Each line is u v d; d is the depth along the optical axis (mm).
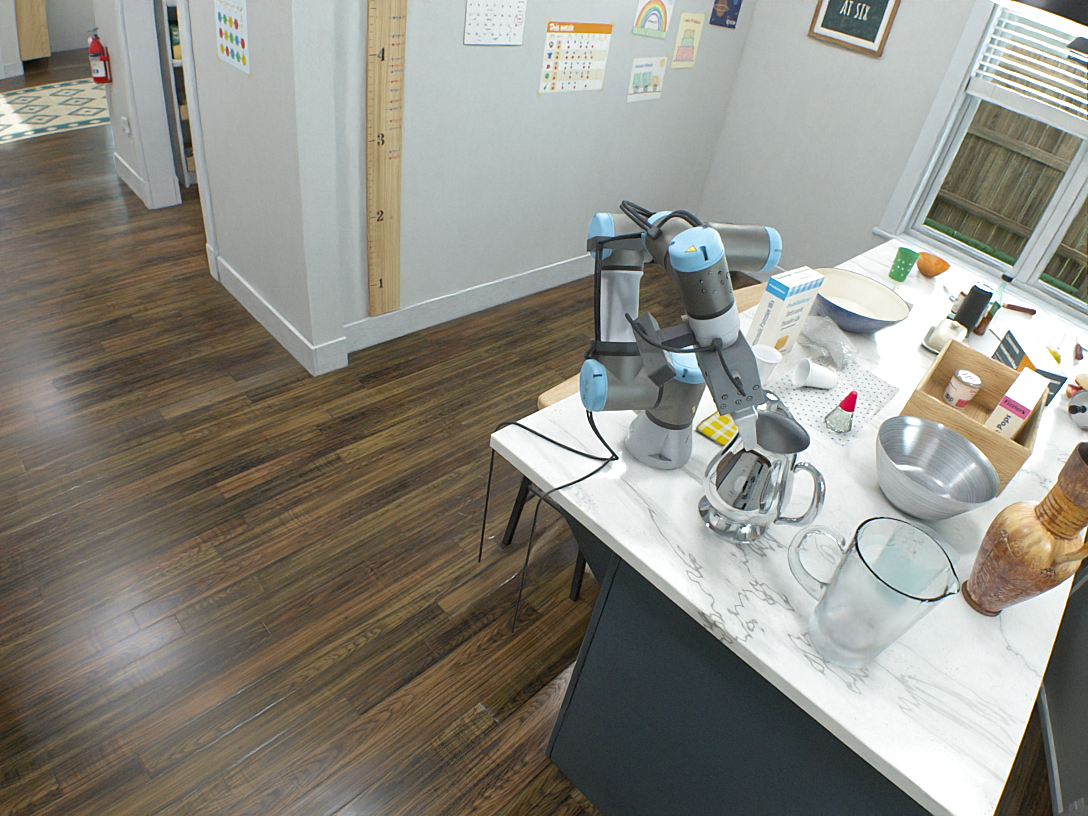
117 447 2129
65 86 5234
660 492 1111
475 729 1626
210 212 2831
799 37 3402
